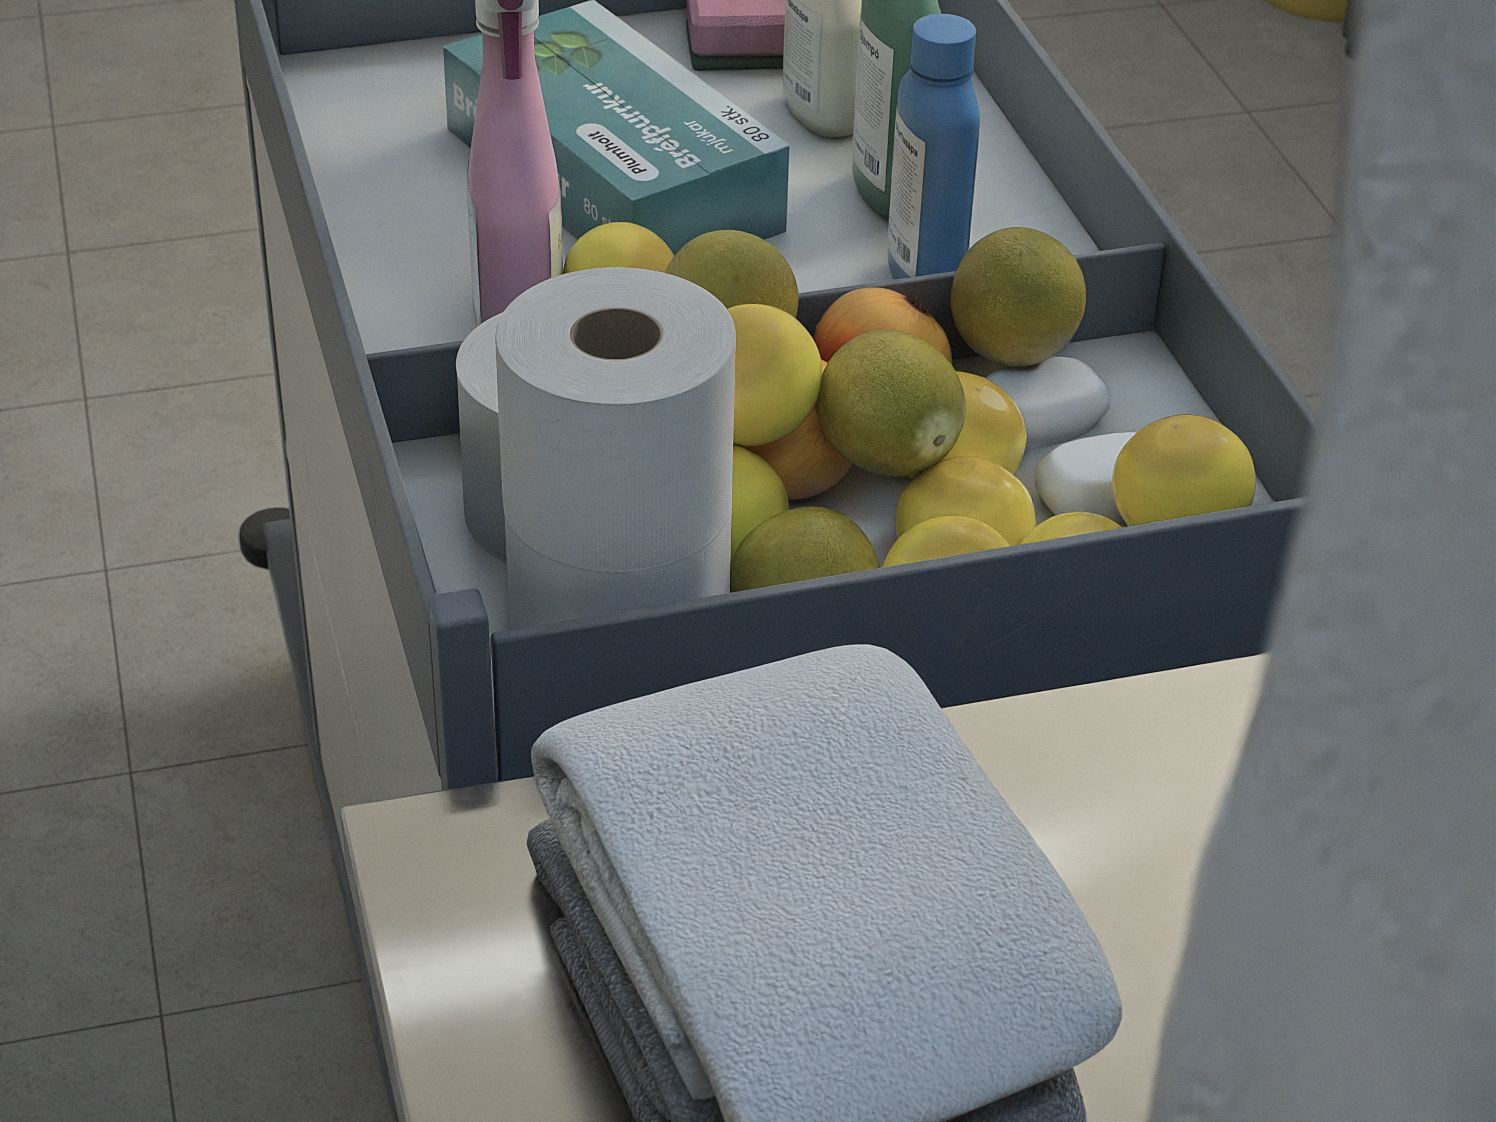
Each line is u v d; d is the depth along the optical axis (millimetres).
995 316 1454
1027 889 1000
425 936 1113
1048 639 1298
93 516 2720
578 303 1240
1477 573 308
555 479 1215
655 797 1026
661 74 1679
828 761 1043
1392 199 302
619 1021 1043
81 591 2628
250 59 1728
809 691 1070
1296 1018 371
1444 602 316
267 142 1696
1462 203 293
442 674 1194
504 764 1248
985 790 1040
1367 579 329
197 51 3479
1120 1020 985
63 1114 2126
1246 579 1311
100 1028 2197
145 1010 2213
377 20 1816
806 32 1706
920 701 1073
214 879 2331
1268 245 3176
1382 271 308
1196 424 1347
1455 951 317
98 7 3567
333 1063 2175
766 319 1348
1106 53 3534
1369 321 313
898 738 1054
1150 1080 1062
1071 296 1457
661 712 1069
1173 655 1331
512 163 1452
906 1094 954
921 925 983
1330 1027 360
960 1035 964
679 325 1228
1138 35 3576
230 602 2621
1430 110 291
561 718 1239
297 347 1746
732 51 1801
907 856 1012
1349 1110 352
